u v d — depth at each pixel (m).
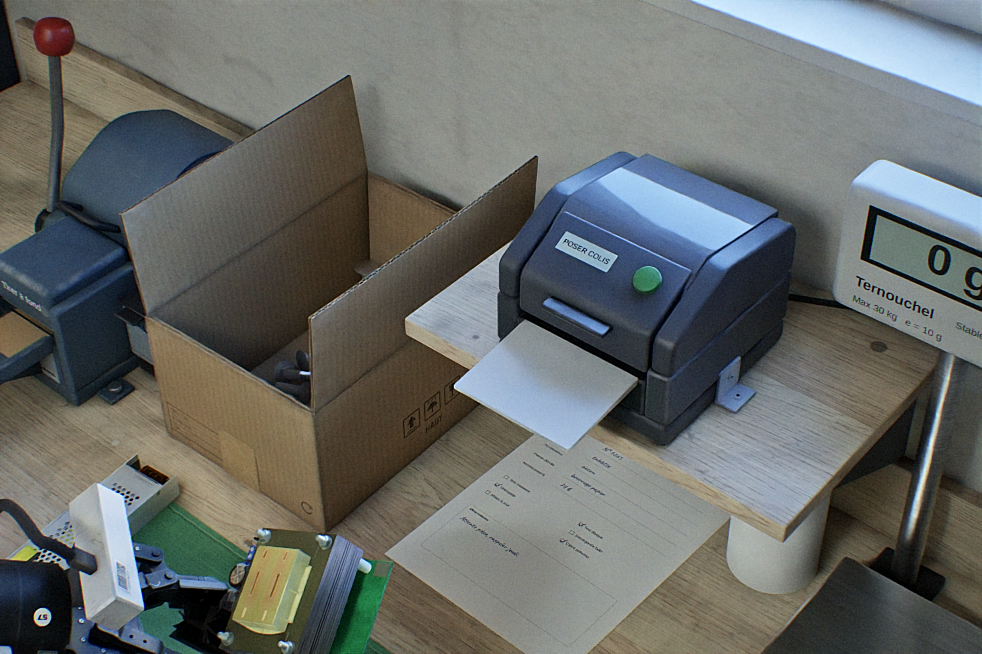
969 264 1.123
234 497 1.474
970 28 1.250
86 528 0.950
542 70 1.458
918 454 1.277
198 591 1.044
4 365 1.497
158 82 1.910
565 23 1.409
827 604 1.303
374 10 1.575
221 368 1.403
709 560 1.406
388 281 1.338
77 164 1.600
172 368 1.464
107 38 1.937
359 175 1.622
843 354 1.288
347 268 1.670
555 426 1.156
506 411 1.170
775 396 1.249
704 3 1.295
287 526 1.445
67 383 1.558
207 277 1.496
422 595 1.379
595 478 1.487
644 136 1.413
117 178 1.573
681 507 1.457
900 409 1.247
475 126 1.560
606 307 1.175
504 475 1.492
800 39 1.247
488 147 1.563
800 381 1.263
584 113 1.450
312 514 1.431
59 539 1.397
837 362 1.280
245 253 1.526
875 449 1.309
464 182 1.615
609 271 1.189
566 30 1.412
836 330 1.312
